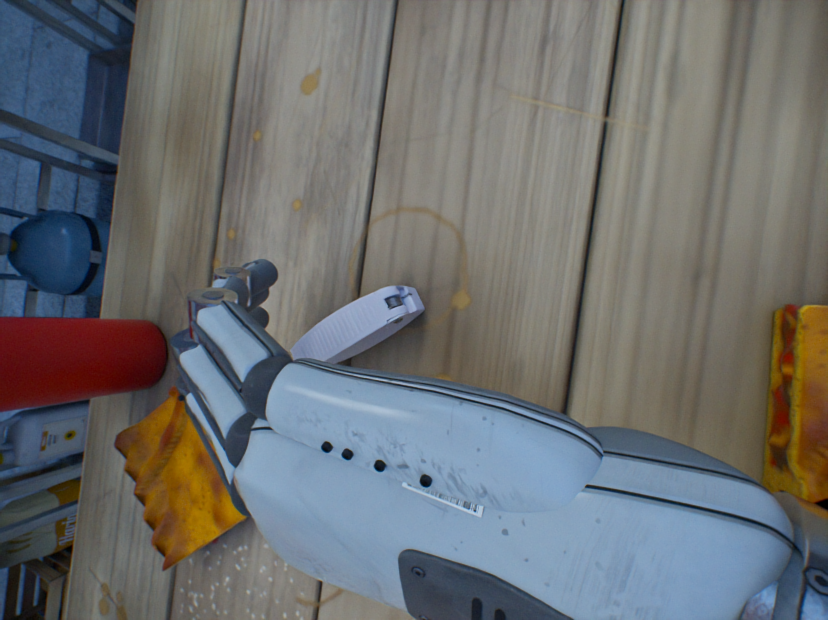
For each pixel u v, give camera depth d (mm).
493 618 76
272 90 269
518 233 203
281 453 89
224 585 270
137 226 318
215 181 287
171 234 303
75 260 1206
